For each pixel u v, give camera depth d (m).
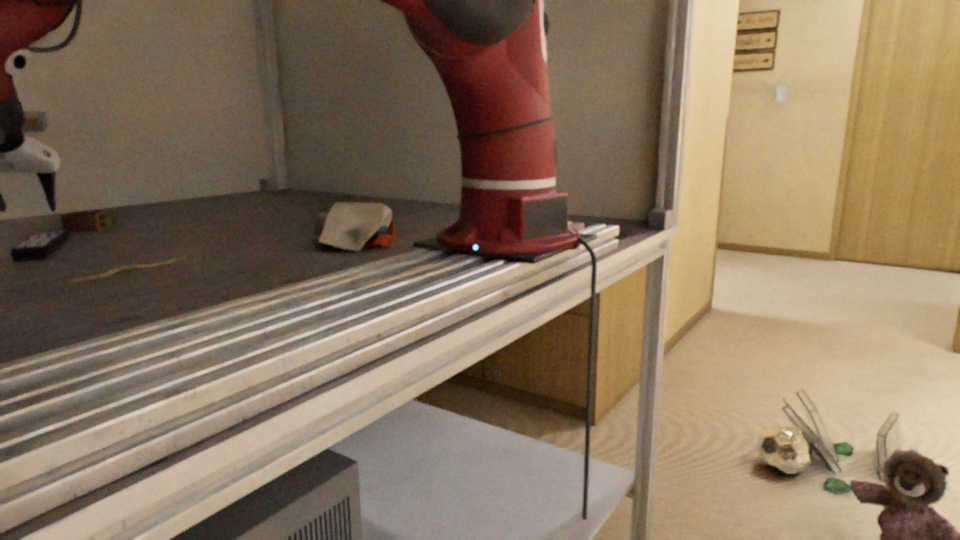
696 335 3.022
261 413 0.474
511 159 0.814
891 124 4.221
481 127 0.822
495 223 0.833
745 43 4.552
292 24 1.819
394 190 1.724
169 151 1.686
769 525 1.625
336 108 1.787
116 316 0.710
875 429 2.117
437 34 0.660
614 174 1.350
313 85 1.821
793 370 2.604
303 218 1.395
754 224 4.787
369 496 1.371
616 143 1.333
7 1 0.816
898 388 2.432
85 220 1.238
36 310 0.735
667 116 1.222
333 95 1.783
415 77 1.603
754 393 2.390
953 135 4.053
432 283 0.688
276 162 1.930
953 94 4.011
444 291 0.656
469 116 0.833
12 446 0.359
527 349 2.238
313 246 1.090
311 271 0.912
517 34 0.801
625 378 2.356
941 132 4.083
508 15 0.624
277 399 0.483
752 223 4.793
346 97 1.756
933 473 1.316
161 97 1.650
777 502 1.720
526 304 0.780
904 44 4.097
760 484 1.803
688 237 2.866
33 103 1.415
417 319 0.629
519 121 0.810
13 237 1.188
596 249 0.977
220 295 0.791
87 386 0.430
